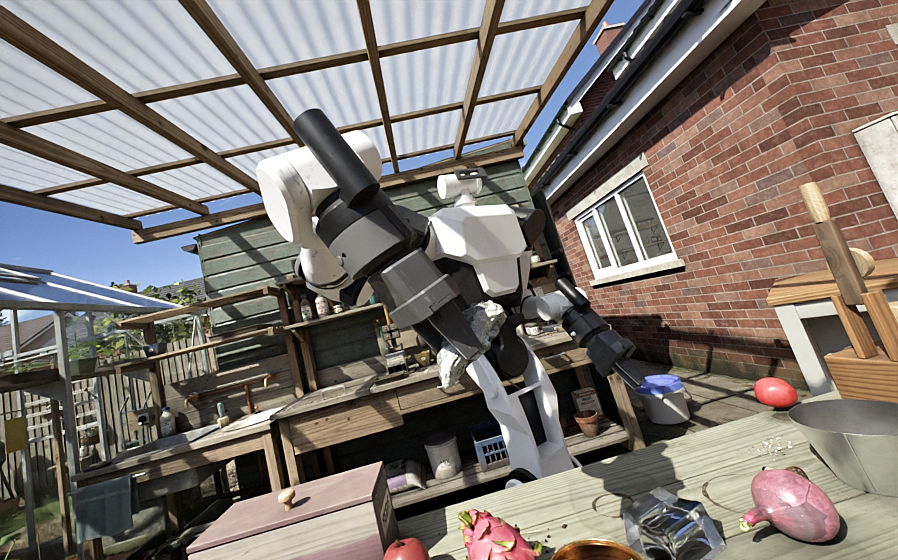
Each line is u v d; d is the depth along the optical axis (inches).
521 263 42.90
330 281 20.16
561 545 18.95
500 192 101.49
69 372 73.14
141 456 66.11
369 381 78.54
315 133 12.52
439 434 78.86
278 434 69.97
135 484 62.98
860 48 78.86
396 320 15.44
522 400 34.51
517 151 101.60
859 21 80.13
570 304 33.60
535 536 20.17
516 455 33.61
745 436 24.92
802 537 15.03
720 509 18.61
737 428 26.26
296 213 13.73
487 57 57.73
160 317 86.09
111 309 84.74
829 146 74.28
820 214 22.10
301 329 88.36
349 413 67.83
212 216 95.12
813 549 14.98
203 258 94.89
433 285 12.72
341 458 87.63
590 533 19.29
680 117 105.82
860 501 16.83
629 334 164.87
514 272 35.29
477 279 33.24
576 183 175.44
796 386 92.90
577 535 19.39
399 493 71.98
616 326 174.44
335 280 20.29
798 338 44.70
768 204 87.51
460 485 68.86
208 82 52.02
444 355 14.34
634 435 68.79
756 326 99.63
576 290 33.11
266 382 82.92
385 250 13.19
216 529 20.59
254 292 84.84
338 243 13.48
